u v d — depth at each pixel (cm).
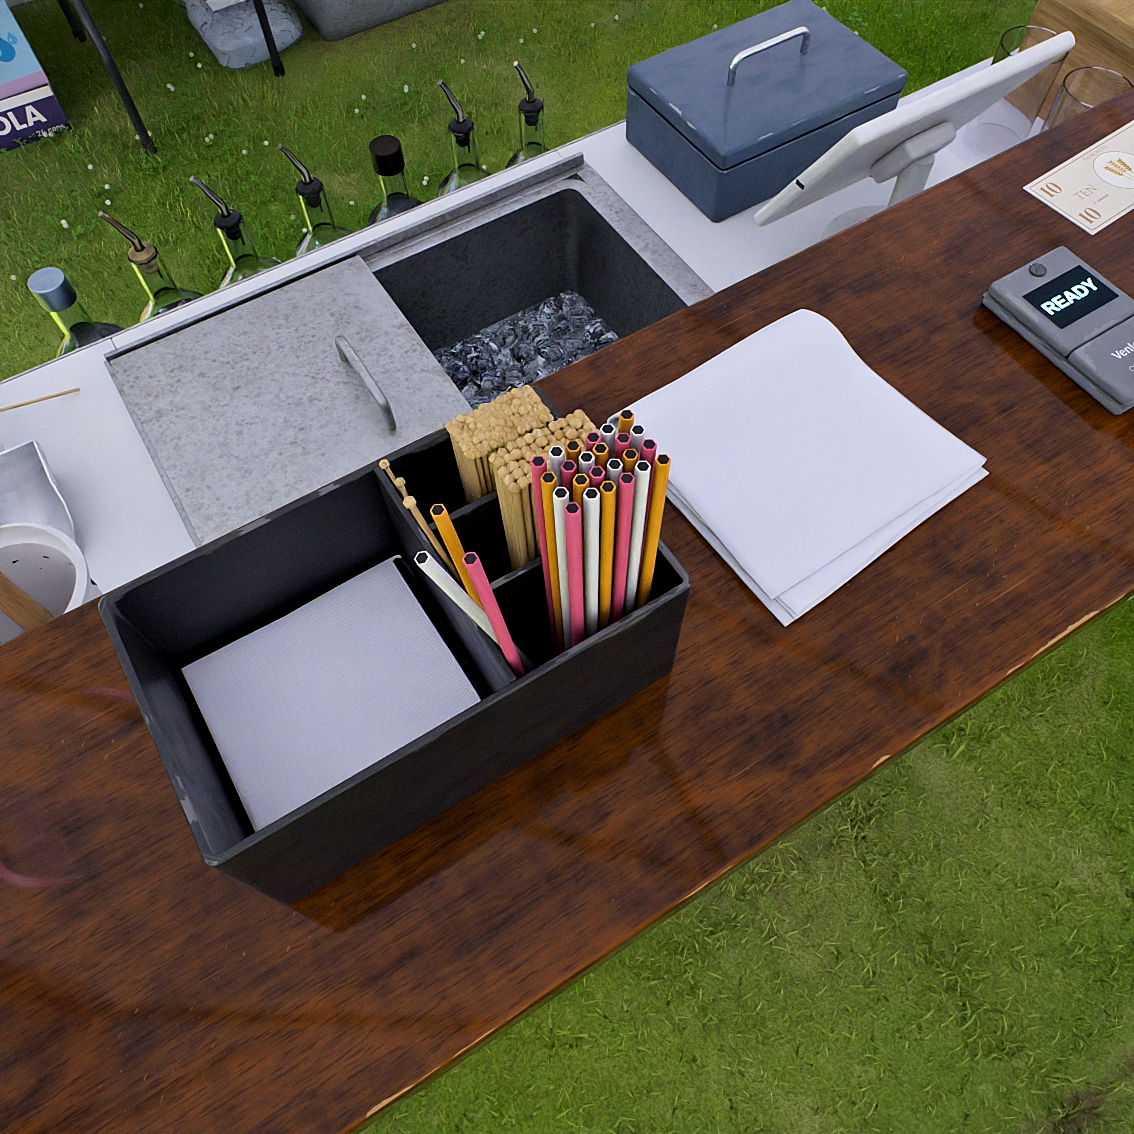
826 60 98.3
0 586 62.0
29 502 82.3
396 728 46.2
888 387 59.8
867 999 139.1
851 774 47.9
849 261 66.3
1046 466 57.3
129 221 226.8
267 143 236.5
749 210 99.8
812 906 145.8
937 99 76.4
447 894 45.2
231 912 45.0
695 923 144.4
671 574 42.9
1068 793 154.0
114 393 88.5
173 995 43.2
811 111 94.1
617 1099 133.1
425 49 257.9
